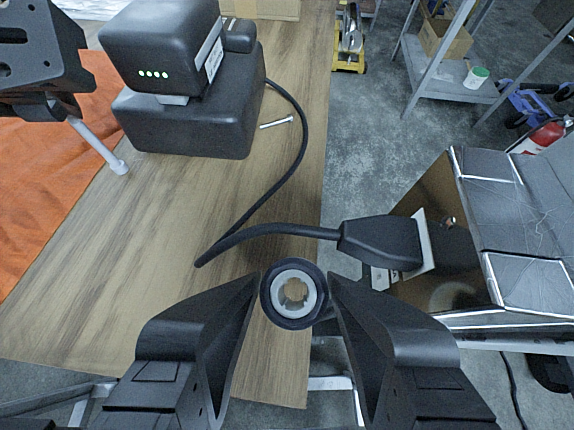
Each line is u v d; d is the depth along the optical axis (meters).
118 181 0.260
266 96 0.352
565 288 0.071
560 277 0.073
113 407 0.054
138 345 0.065
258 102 0.306
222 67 0.270
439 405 0.053
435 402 0.054
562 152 0.096
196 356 0.064
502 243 0.078
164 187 0.258
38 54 0.108
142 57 0.183
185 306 0.081
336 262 1.078
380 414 0.072
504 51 2.222
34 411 0.538
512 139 1.567
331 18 0.506
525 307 0.068
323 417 0.792
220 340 0.101
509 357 0.903
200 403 0.068
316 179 0.271
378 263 0.115
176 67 0.188
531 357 0.884
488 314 0.076
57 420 0.766
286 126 0.318
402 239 0.112
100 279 0.205
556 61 2.154
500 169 0.096
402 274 0.128
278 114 0.331
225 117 0.226
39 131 0.296
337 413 0.799
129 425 0.050
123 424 0.051
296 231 0.120
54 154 0.277
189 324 0.068
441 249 0.098
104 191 0.253
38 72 0.110
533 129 1.068
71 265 0.210
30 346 0.177
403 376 0.060
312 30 0.473
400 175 1.367
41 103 0.141
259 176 0.271
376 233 0.113
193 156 0.284
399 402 0.060
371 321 0.077
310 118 0.328
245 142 0.258
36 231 0.225
